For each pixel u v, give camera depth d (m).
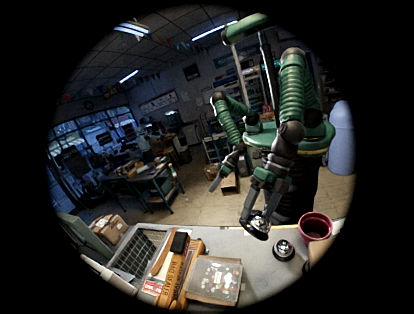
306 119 0.593
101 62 2.482
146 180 2.096
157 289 0.561
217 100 0.739
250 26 0.569
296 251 0.532
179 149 4.062
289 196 0.840
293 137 0.328
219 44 3.999
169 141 4.246
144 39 2.368
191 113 5.349
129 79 4.400
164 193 2.342
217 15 2.287
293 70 0.360
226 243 0.696
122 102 5.548
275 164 0.351
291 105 0.341
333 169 1.833
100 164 3.793
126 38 2.066
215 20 2.491
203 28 2.733
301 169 0.775
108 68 2.919
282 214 0.961
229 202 2.131
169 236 0.846
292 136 0.328
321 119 0.569
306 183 0.828
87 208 3.579
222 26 2.812
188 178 3.258
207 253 0.677
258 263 0.552
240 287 0.478
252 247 0.629
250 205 0.366
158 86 5.185
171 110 5.514
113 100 5.144
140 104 5.745
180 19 2.099
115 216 1.100
